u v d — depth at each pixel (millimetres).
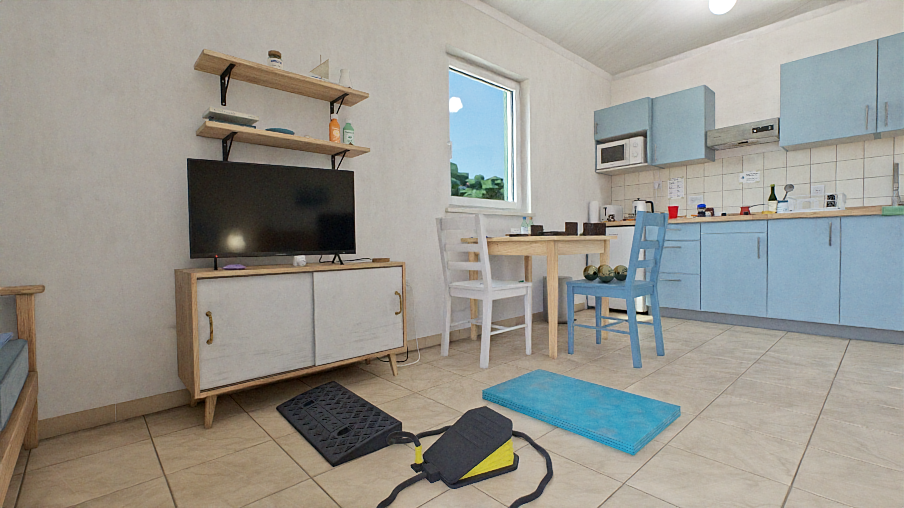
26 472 1299
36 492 1187
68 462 1351
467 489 1169
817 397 1798
